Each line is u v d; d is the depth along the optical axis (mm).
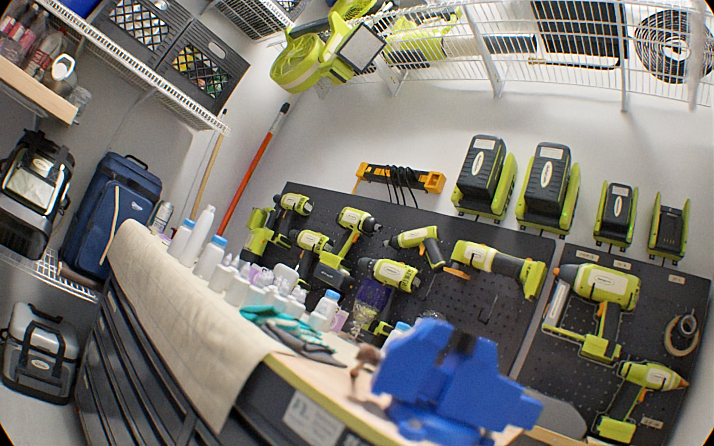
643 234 754
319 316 715
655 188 768
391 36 1412
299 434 406
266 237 1439
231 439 465
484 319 904
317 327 711
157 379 656
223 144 1747
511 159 1010
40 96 705
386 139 1460
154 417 602
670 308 608
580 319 751
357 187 1438
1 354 886
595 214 865
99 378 854
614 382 630
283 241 1403
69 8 757
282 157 1842
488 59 1114
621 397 572
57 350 952
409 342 411
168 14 1042
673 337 575
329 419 393
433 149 1300
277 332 555
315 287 1288
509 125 1151
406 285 1013
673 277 629
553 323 738
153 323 655
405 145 1387
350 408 384
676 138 759
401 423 356
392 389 399
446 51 1268
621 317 686
